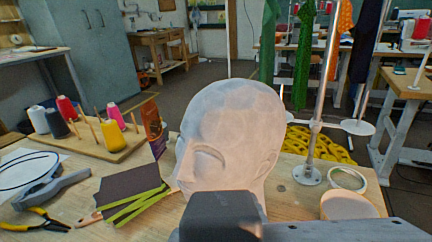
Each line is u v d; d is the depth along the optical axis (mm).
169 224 488
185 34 5166
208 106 307
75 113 920
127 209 474
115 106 789
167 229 478
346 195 469
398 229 107
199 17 4962
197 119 310
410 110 1299
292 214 497
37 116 795
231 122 298
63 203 555
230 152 301
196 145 310
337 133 2193
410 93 1202
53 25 2195
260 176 378
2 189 600
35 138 813
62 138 803
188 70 4493
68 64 2251
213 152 304
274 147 354
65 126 800
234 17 4731
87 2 2454
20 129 2053
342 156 1614
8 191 600
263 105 327
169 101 3115
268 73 1972
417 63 2013
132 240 459
